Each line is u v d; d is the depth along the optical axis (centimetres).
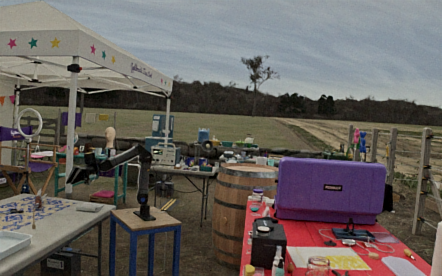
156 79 470.5
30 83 589.6
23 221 172.1
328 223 214.9
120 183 647.4
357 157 686.8
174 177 762.9
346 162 209.5
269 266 139.2
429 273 138.0
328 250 165.4
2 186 516.6
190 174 410.6
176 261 193.0
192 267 296.8
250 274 130.0
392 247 171.8
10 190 508.4
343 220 214.0
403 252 164.4
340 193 207.1
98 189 578.8
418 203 419.4
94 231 367.2
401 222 481.1
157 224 186.0
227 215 297.1
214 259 318.6
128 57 361.3
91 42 276.0
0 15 357.1
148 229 181.2
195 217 457.8
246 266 134.7
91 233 359.8
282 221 214.8
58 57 528.5
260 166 347.2
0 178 511.3
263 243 139.3
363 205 205.7
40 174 663.1
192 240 367.0
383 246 173.2
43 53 258.7
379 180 204.3
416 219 420.0
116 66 331.6
